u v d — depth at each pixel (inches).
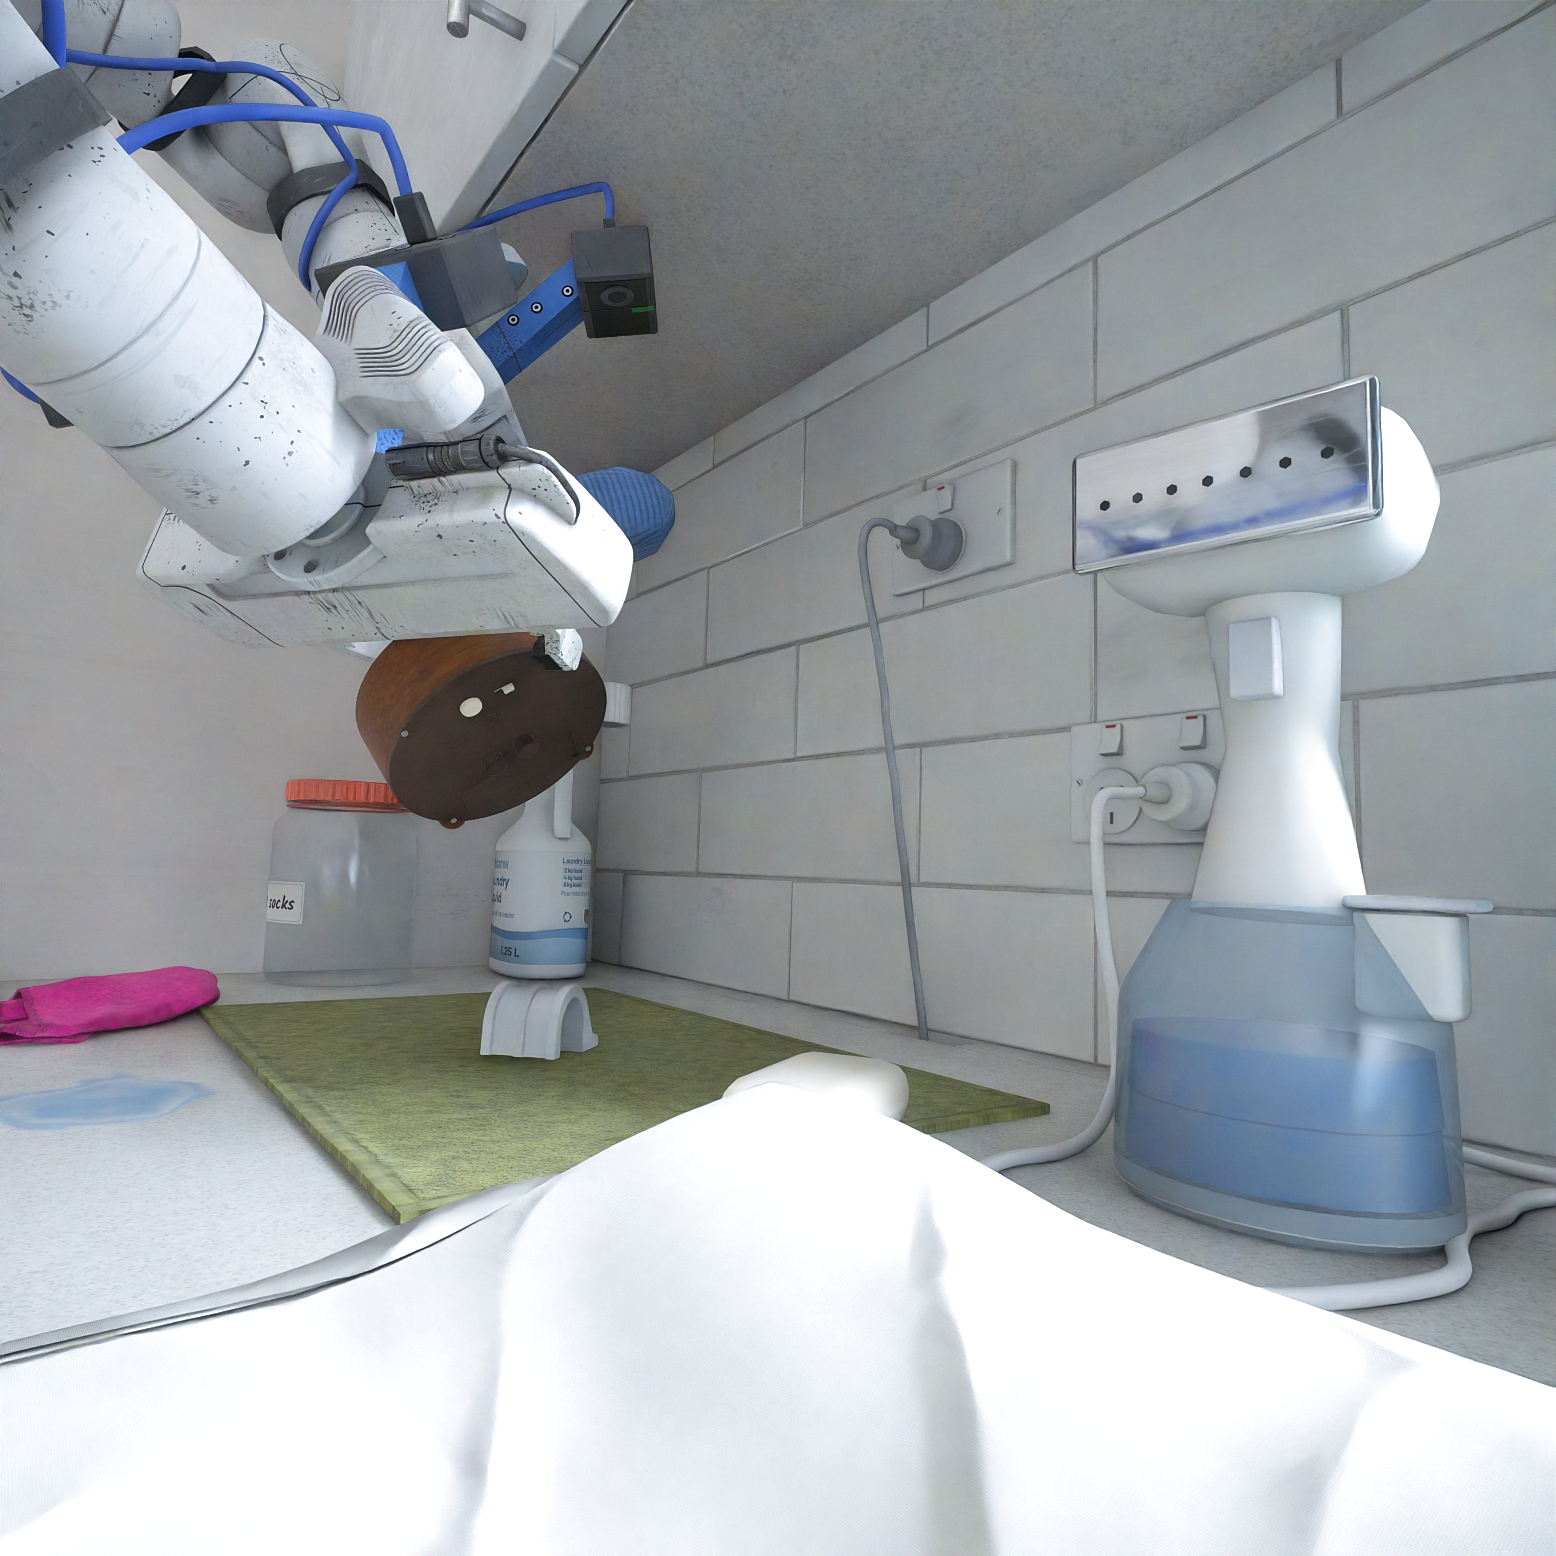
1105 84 21.76
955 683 28.18
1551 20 17.80
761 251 28.04
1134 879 23.10
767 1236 6.78
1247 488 12.75
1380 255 19.83
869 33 20.63
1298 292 21.11
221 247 37.67
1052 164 24.26
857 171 24.71
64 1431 6.13
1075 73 21.49
